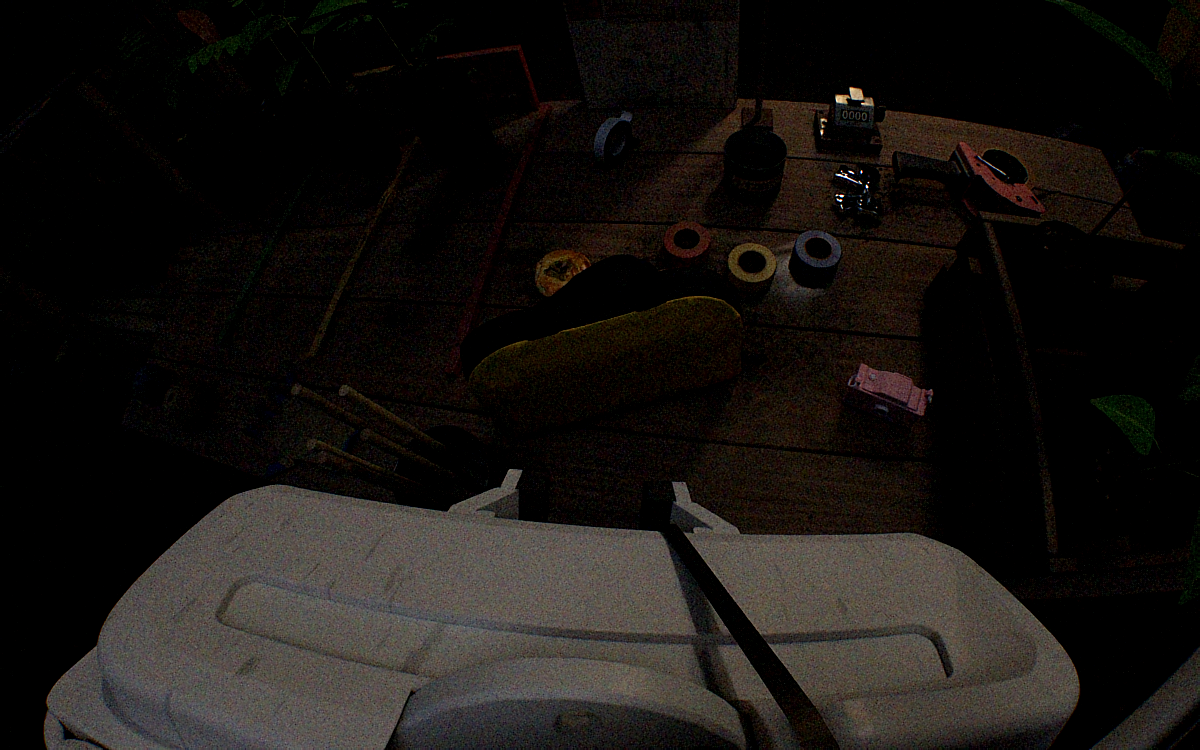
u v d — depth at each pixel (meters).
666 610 0.088
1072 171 0.593
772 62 2.013
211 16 2.412
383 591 0.084
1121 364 0.316
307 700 0.056
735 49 0.643
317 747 0.050
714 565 0.103
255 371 0.674
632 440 0.534
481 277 0.649
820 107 0.722
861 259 0.585
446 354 0.623
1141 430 0.213
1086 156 0.602
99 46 7.443
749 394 0.533
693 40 0.643
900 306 0.548
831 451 0.492
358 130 0.721
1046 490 0.280
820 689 0.070
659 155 0.720
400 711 0.058
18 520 1.641
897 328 0.537
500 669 0.058
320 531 0.099
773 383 0.535
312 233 0.790
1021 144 0.632
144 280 1.234
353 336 0.665
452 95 0.588
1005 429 0.460
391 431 0.587
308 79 0.723
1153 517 0.231
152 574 0.072
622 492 0.510
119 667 0.050
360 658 0.070
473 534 0.108
